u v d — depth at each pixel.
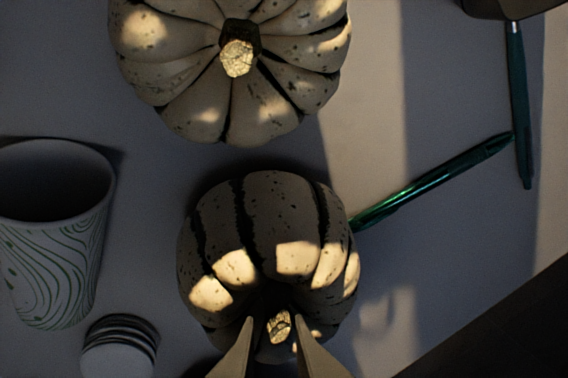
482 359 1.678
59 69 0.316
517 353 1.680
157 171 0.358
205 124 0.244
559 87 0.352
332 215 0.318
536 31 0.330
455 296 0.445
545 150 0.377
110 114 0.334
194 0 0.215
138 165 0.355
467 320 0.462
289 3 0.221
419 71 0.338
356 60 0.330
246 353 0.237
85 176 0.348
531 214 0.407
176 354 0.451
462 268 0.429
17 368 0.445
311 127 0.352
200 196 0.372
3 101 0.323
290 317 0.333
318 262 0.302
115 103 0.331
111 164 0.352
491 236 0.414
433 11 0.318
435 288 0.438
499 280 0.440
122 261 0.395
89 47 0.311
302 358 0.241
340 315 0.324
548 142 0.374
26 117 0.330
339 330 0.453
